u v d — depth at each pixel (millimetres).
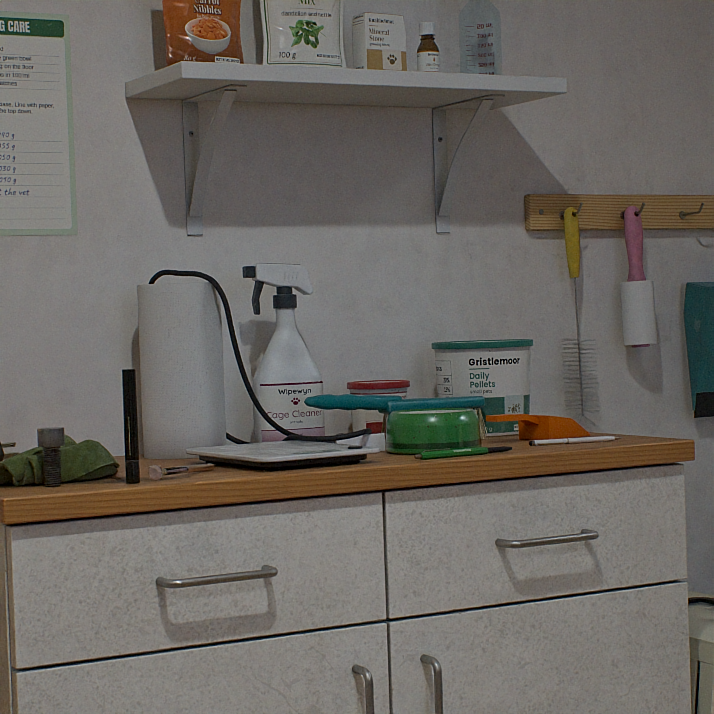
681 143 2802
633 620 2211
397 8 2541
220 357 2257
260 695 1953
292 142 2457
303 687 1979
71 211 2296
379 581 2028
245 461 2037
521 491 2126
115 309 2328
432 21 2570
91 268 2311
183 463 2152
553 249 2679
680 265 2802
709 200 2808
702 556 2828
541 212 2645
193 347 2221
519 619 2125
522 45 2649
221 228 2404
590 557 2177
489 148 2621
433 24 2435
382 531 2030
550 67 2675
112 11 2324
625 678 2205
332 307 2490
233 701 1936
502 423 2421
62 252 2291
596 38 2718
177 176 2371
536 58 2662
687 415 2811
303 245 2467
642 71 2763
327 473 1980
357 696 2014
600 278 2724
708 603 2611
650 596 2224
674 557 2243
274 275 2333
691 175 2813
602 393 2727
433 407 2339
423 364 2565
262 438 2324
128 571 1875
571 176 2695
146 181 2349
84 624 1850
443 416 2149
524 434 2349
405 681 2046
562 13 2686
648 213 2747
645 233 2767
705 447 2830
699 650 2353
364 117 2514
